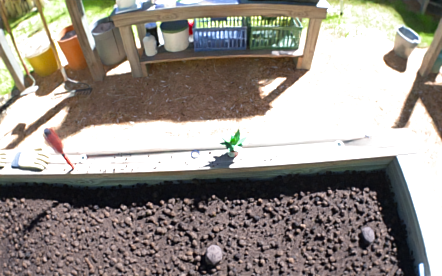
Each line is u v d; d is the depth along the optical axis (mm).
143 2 1785
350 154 1055
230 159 1055
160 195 1086
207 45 2112
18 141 1865
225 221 1031
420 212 886
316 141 1095
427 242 810
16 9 3428
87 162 1054
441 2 3053
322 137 1106
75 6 1620
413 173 990
